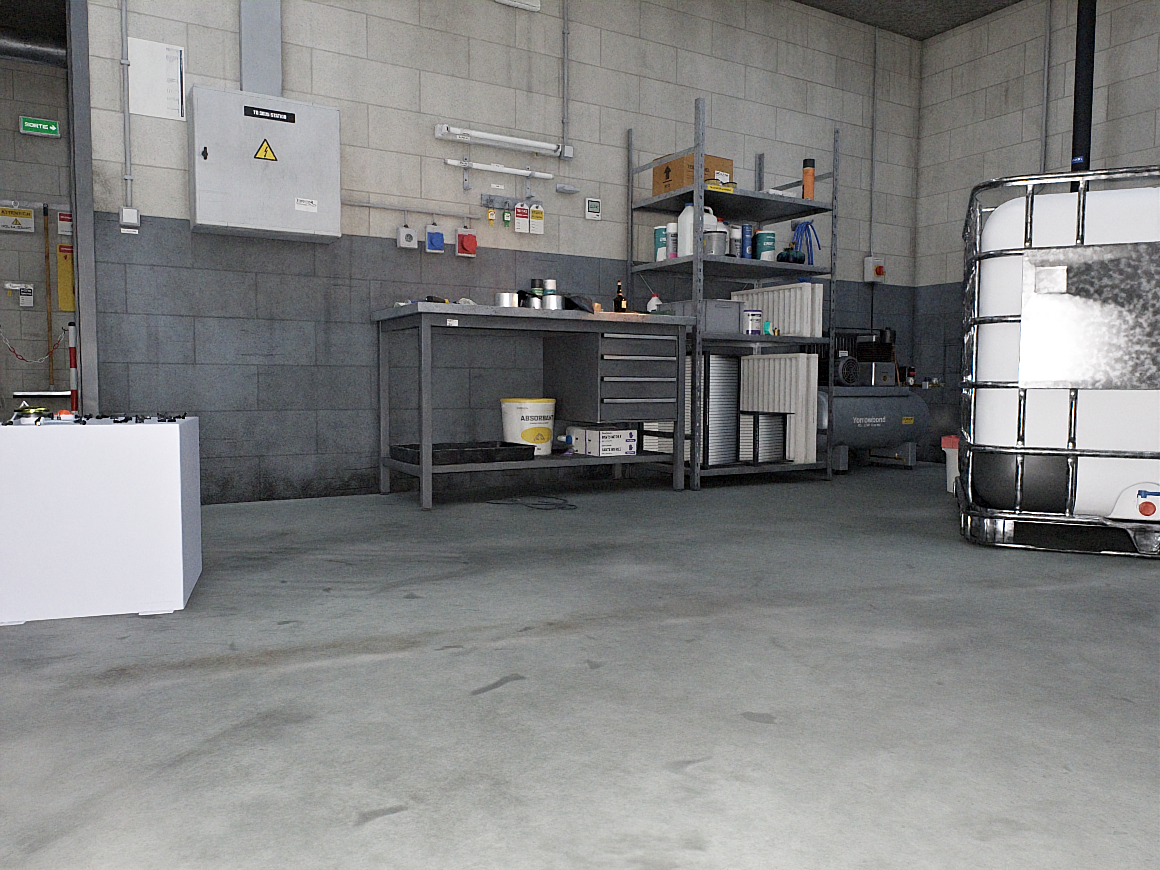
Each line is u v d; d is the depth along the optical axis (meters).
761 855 0.961
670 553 2.657
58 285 5.898
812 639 1.773
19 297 5.794
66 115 5.874
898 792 1.111
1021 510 2.743
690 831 1.012
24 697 1.427
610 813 1.053
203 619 1.897
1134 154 4.632
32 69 5.761
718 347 5.022
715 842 0.988
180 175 3.523
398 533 2.981
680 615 1.950
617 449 4.116
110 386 3.435
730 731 1.303
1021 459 2.730
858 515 3.442
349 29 3.838
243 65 3.567
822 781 1.141
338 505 3.642
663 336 4.053
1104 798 1.098
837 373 4.975
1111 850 0.976
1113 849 0.978
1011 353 2.741
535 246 4.374
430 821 1.032
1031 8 5.105
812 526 3.172
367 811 1.055
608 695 1.450
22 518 1.865
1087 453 2.643
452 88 4.101
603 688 1.483
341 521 3.228
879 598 2.114
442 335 4.143
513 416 4.080
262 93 3.611
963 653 1.686
